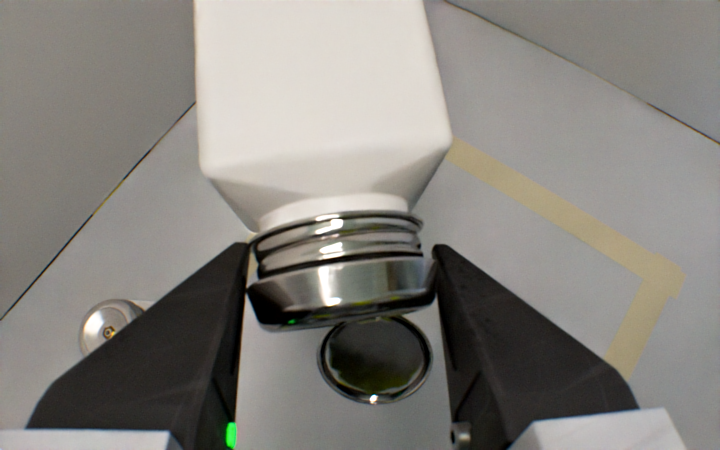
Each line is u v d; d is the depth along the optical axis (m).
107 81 0.352
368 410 0.341
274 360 0.359
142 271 0.393
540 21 0.433
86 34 0.313
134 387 0.065
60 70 0.312
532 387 0.072
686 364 0.336
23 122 0.309
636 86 0.420
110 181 0.416
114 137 0.392
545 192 0.398
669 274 0.363
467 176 0.408
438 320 0.363
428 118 0.089
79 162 0.372
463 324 0.089
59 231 0.392
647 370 0.337
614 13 0.371
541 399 0.070
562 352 0.080
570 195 0.396
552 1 0.403
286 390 0.350
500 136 0.421
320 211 0.090
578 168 0.405
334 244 0.087
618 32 0.384
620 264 0.369
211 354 0.074
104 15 0.317
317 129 0.086
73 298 0.388
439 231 0.391
